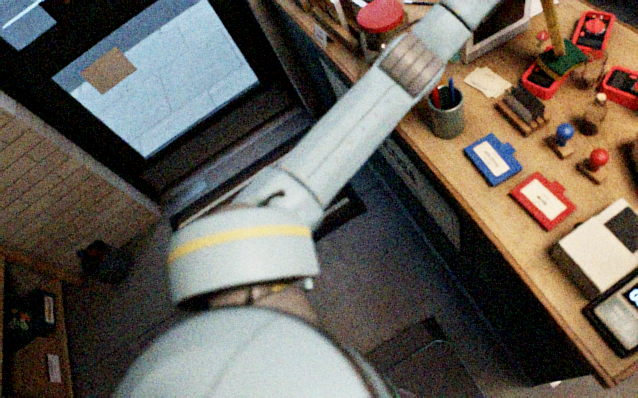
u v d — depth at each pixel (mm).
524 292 780
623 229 596
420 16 1046
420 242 1691
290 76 1937
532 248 678
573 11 895
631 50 794
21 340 1855
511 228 707
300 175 540
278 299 465
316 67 1577
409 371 1241
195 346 358
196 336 373
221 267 429
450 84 731
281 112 2313
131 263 2146
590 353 571
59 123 1666
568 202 677
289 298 474
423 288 1595
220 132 2202
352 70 1023
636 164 660
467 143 818
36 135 1514
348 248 1783
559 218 670
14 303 1934
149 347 398
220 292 453
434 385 1197
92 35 1499
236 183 2163
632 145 667
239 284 431
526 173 746
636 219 596
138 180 2130
